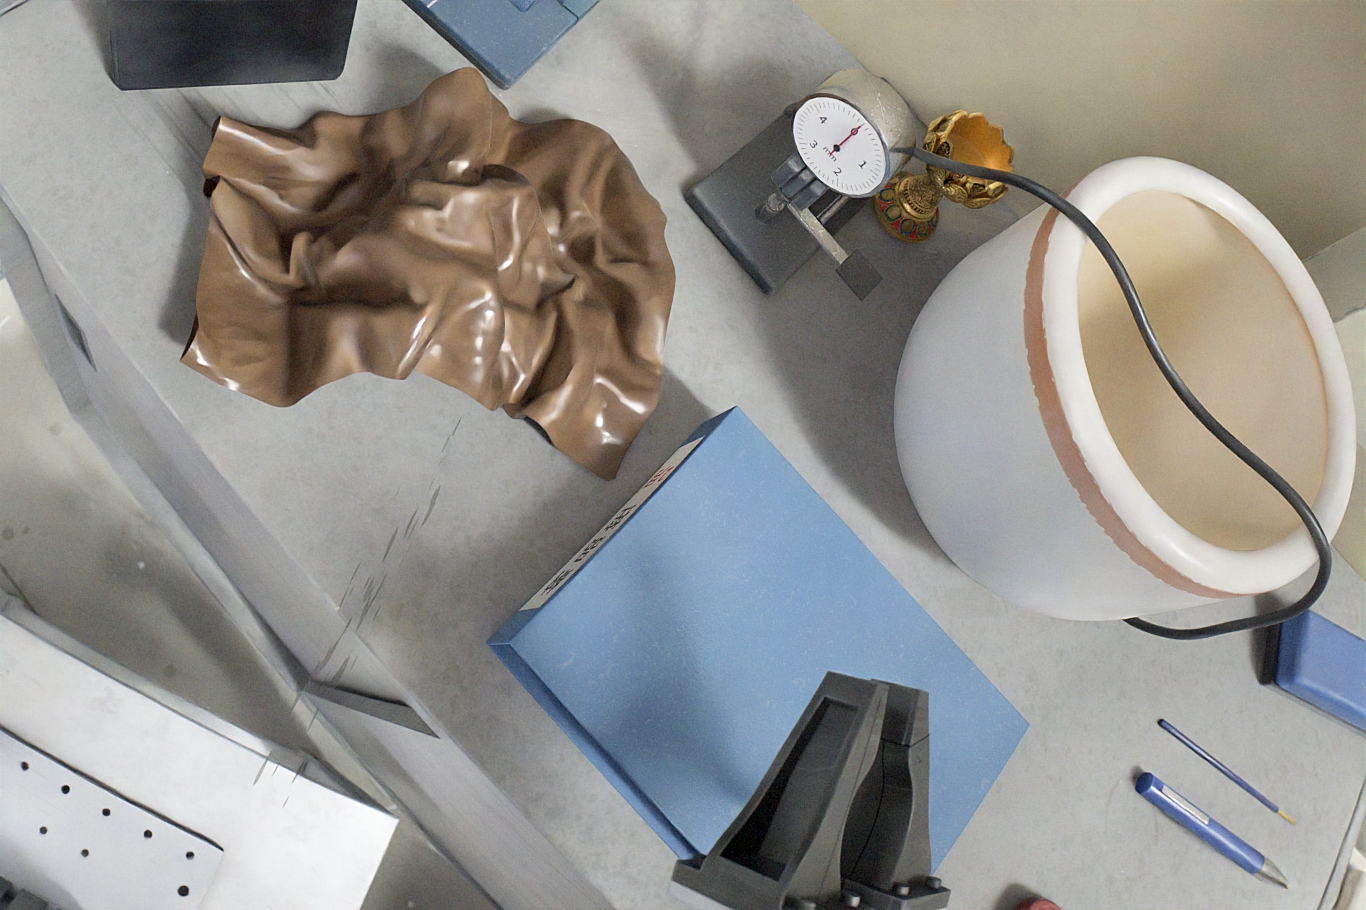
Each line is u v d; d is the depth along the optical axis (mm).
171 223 492
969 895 355
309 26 511
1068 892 355
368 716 650
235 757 691
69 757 671
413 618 407
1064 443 333
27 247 771
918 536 454
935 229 551
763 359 498
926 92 594
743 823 244
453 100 493
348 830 671
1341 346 361
